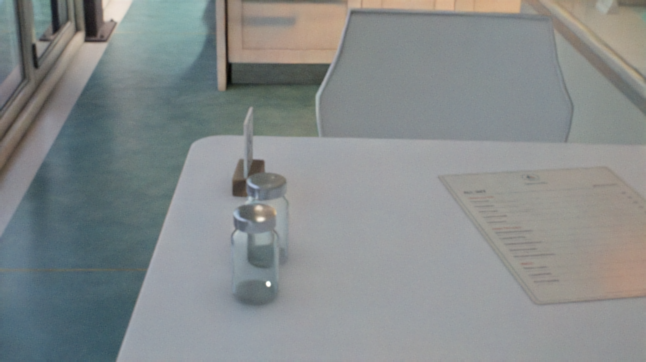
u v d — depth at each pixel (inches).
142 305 33.94
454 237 39.33
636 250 38.54
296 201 42.16
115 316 89.14
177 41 174.75
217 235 39.01
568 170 45.95
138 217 108.23
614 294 35.30
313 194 42.88
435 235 39.46
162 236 38.82
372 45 65.07
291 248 38.13
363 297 34.79
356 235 39.29
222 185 43.55
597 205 42.38
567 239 39.29
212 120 137.45
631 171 46.14
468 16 64.75
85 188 115.09
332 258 37.44
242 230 33.16
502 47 64.76
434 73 65.74
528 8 111.53
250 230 33.06
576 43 93.76
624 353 31.86
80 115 138.10
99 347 84.45
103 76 154.93
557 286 35.74
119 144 128.24
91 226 105.92
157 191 114.77
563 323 33.48
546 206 42.16
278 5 146.38
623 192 43.73
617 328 33.27
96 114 138.64
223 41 146.73
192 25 185.28
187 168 45.25
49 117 137.12
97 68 158.77
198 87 150.91
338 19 147.64
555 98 64.72
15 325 87.37
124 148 126.98
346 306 34.19
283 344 31.89
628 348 32.14
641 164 46.97
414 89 66.04
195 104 143.56
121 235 104.11
